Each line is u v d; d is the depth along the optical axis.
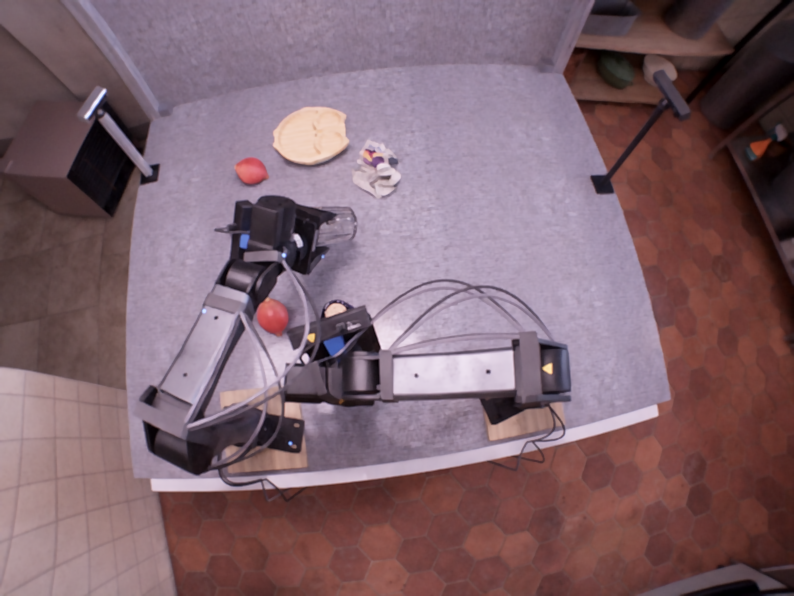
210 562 1.531
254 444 0.744
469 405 0.923
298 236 0.715
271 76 1.144
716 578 1.386
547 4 0.962
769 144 1.912
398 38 1.077
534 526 1.604
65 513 1.017
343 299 0.986
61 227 1.970
